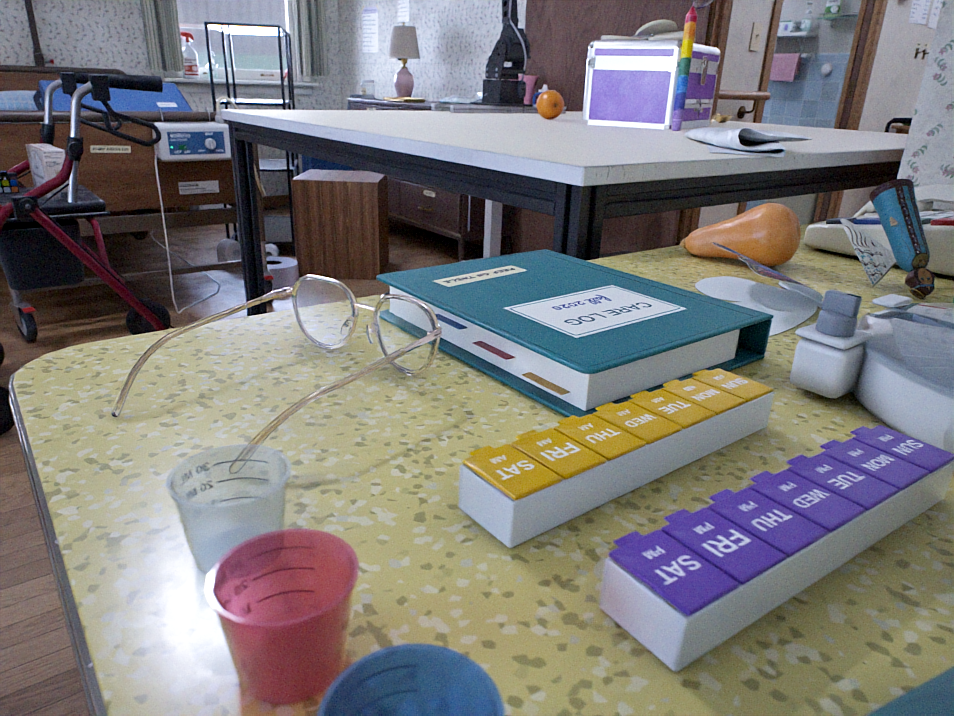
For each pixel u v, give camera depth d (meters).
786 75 4.387
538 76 3.083
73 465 0.327
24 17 3.933
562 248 0.838
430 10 4.090
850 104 3.870
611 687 0.216
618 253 2.075
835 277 0.712
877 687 0.220
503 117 1.796
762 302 0.616
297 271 3.252
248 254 1.799
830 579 0.268
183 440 0.352
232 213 2.780
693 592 0.222
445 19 3.992
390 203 4.010
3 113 2.237
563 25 3.055
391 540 0.281
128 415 0.376
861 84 3.803
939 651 0.235
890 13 3.747
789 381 0.451
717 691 0.216
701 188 0.936
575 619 0.243
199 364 0.444
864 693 0.217
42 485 0.311
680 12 2.668
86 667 0.218
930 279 0.639
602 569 0.269
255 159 2.761
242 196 1.741
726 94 3.012
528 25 3.188
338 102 5.193
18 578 1.323
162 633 0.231
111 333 2.565
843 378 0.409
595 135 1.257
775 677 0.222
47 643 1.176
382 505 0.304
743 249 0.733
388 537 0.283
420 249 4.006
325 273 3.344
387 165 1.129
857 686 0.220
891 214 0.659
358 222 3.250
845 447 0.317
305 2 4.726
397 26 4.016
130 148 2.493
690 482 0.331
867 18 3.713
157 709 0.203
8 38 3.921
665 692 0.215
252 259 1.819
